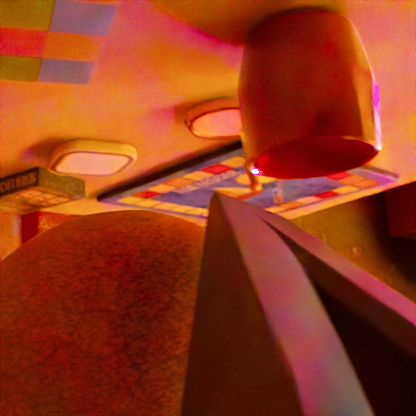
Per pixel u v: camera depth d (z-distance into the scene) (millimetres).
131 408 68
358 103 547
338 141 545
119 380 68
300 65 441
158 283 72
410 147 669
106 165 621
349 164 689
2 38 369
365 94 530
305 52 404
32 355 72
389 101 548
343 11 404
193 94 506
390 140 644
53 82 425
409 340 60
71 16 352
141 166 665
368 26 424
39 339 71
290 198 801
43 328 72
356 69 484
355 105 551
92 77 465
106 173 644
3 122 531
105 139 584
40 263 76
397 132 623
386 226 2185
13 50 383
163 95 503
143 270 73
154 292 71
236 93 510
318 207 888
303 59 433
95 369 69
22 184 646
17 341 73
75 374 69
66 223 84
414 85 520
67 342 70
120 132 571
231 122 549
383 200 2209
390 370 60
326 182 744
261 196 782
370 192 831
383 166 726
